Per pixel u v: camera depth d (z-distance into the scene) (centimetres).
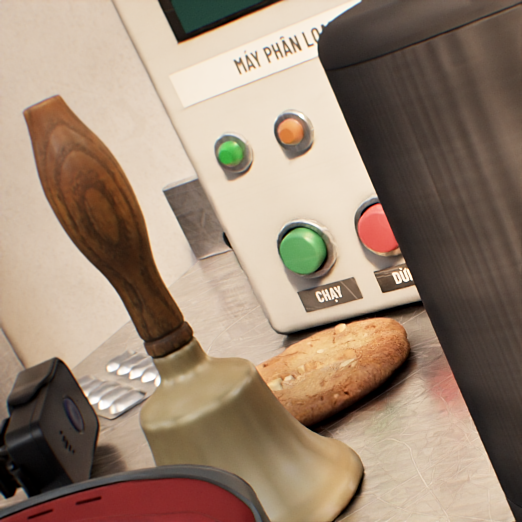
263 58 48.1
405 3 22.9
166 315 35.4
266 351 55.3
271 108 49.3
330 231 51.5
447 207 24.7
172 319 35.6
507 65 22.6
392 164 25.0
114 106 86.3
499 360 26.4
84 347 100.6
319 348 49.8
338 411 44.1
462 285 25.7
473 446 37.1
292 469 36.5
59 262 96.4
